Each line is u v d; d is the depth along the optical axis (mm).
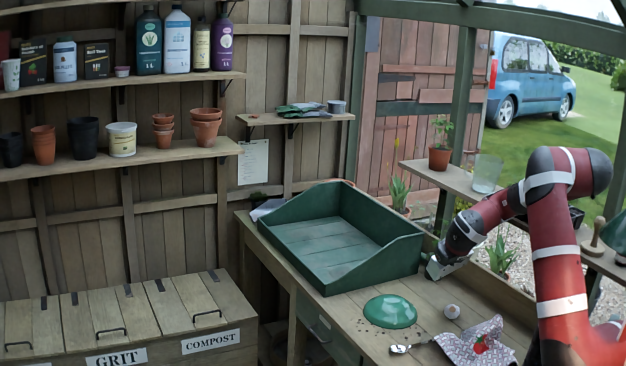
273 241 1989
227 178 2266
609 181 922
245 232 2263
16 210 1852
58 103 1801
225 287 2124
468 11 1622
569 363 777
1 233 1846
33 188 1832
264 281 2561
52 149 1681
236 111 2173
